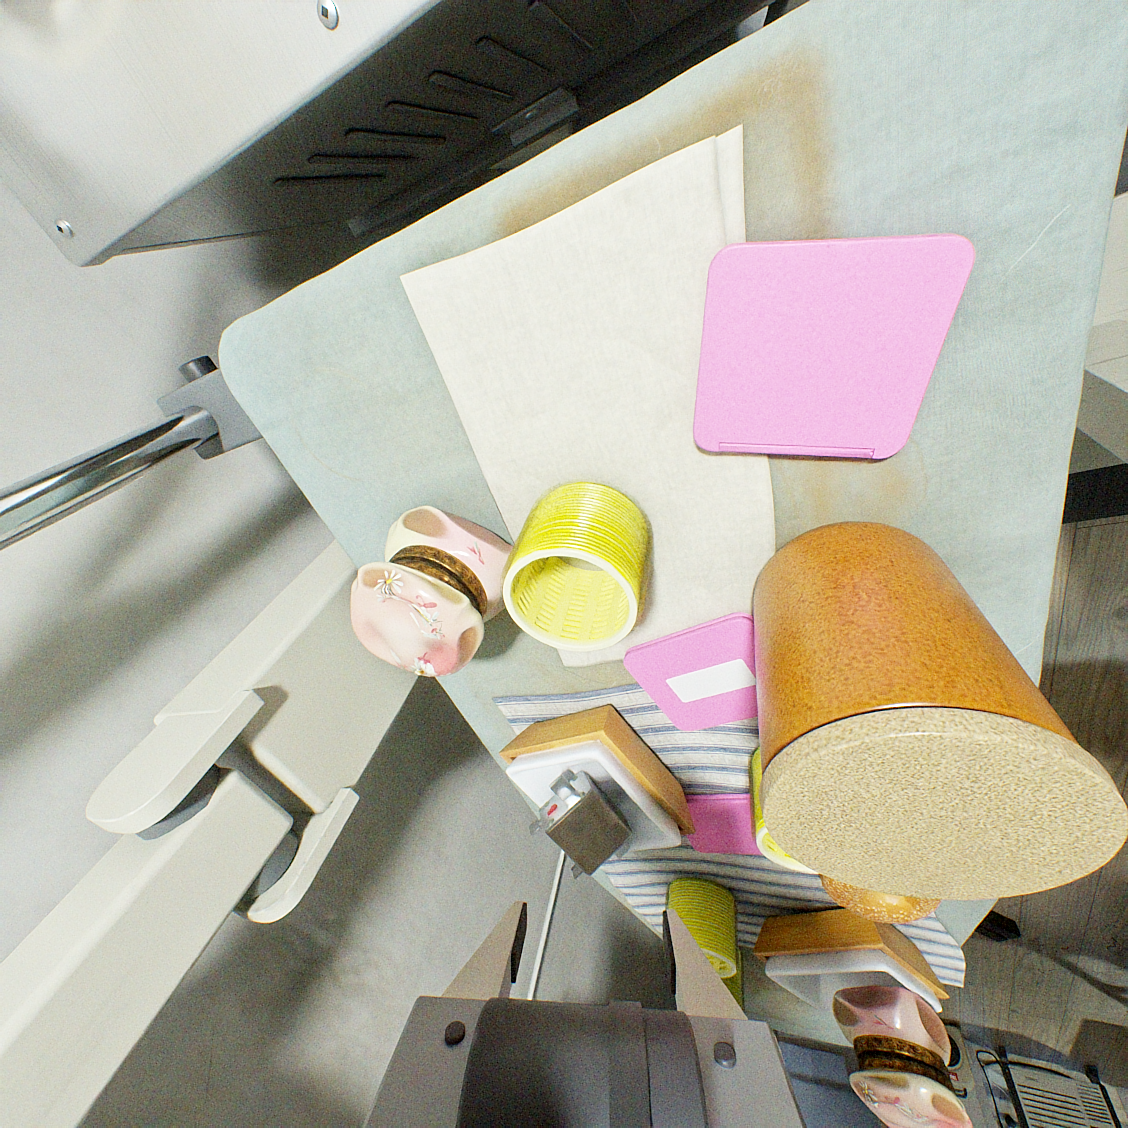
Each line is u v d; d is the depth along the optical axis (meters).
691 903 0.493
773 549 0.268
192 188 0.247
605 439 0.254
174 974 0.248
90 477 0.295
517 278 0.219
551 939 0.820
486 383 0.249
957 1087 2.597
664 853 0.497
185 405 0.365
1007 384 0.203
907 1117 0.394
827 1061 0.913
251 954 0.418
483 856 0.701
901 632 0.176
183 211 0.279
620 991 1.014
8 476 0.333
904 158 0.172
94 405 0.380
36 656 0.331
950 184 0.173
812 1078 0.907
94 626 0.359
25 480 0.277
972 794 0.155
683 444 0.246
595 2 0.259
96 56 0.223
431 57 0.234
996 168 0.169
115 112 0.234
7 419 0.337
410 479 0.301
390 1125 0.131
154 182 0.248
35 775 0.323
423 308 0.230
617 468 0.262
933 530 0.245
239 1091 0.398
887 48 0.159
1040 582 0.251
